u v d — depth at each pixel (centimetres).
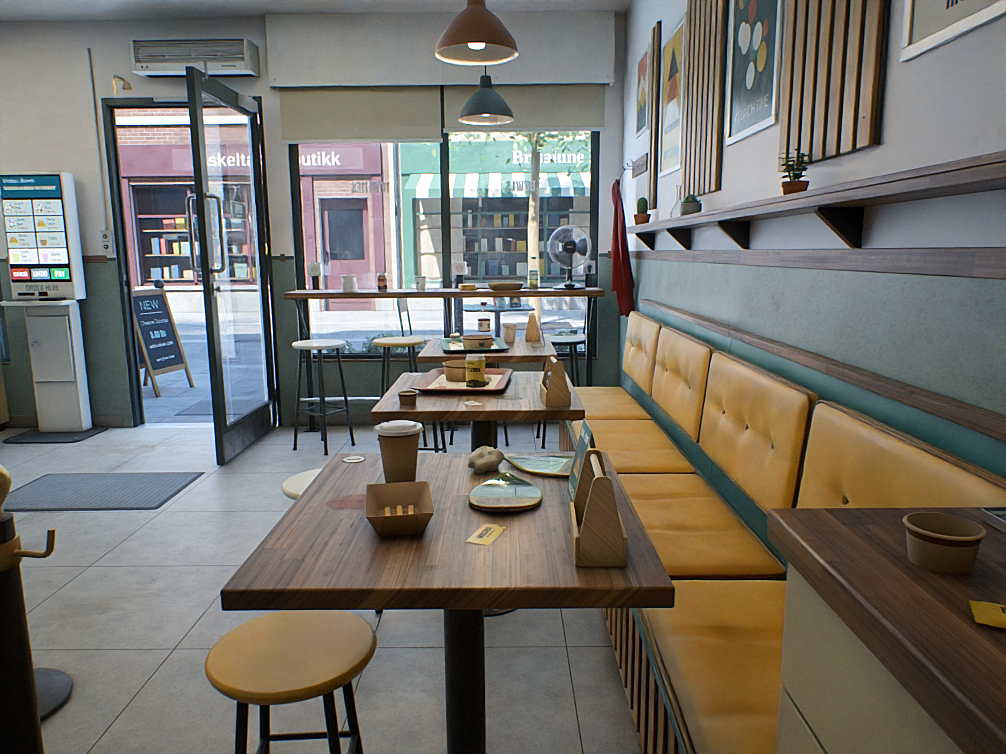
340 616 149.8
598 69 458.0
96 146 475.9
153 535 311.7
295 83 460.2
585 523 103.5
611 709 190.6
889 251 145.3
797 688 74.0
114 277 490.5
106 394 504.4
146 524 324.5
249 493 365.3
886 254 146.5
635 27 426.1
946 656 48.4
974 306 120.0
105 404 505.6
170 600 252.9
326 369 500.8
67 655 218.7
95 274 490.2
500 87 465.4
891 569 61.6
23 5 434.1
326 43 456.0
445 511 127.4
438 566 105.1
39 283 472.5
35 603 251.6
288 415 506.4
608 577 101.1
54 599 254.4
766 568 170.6
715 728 112.6
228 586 99.4
